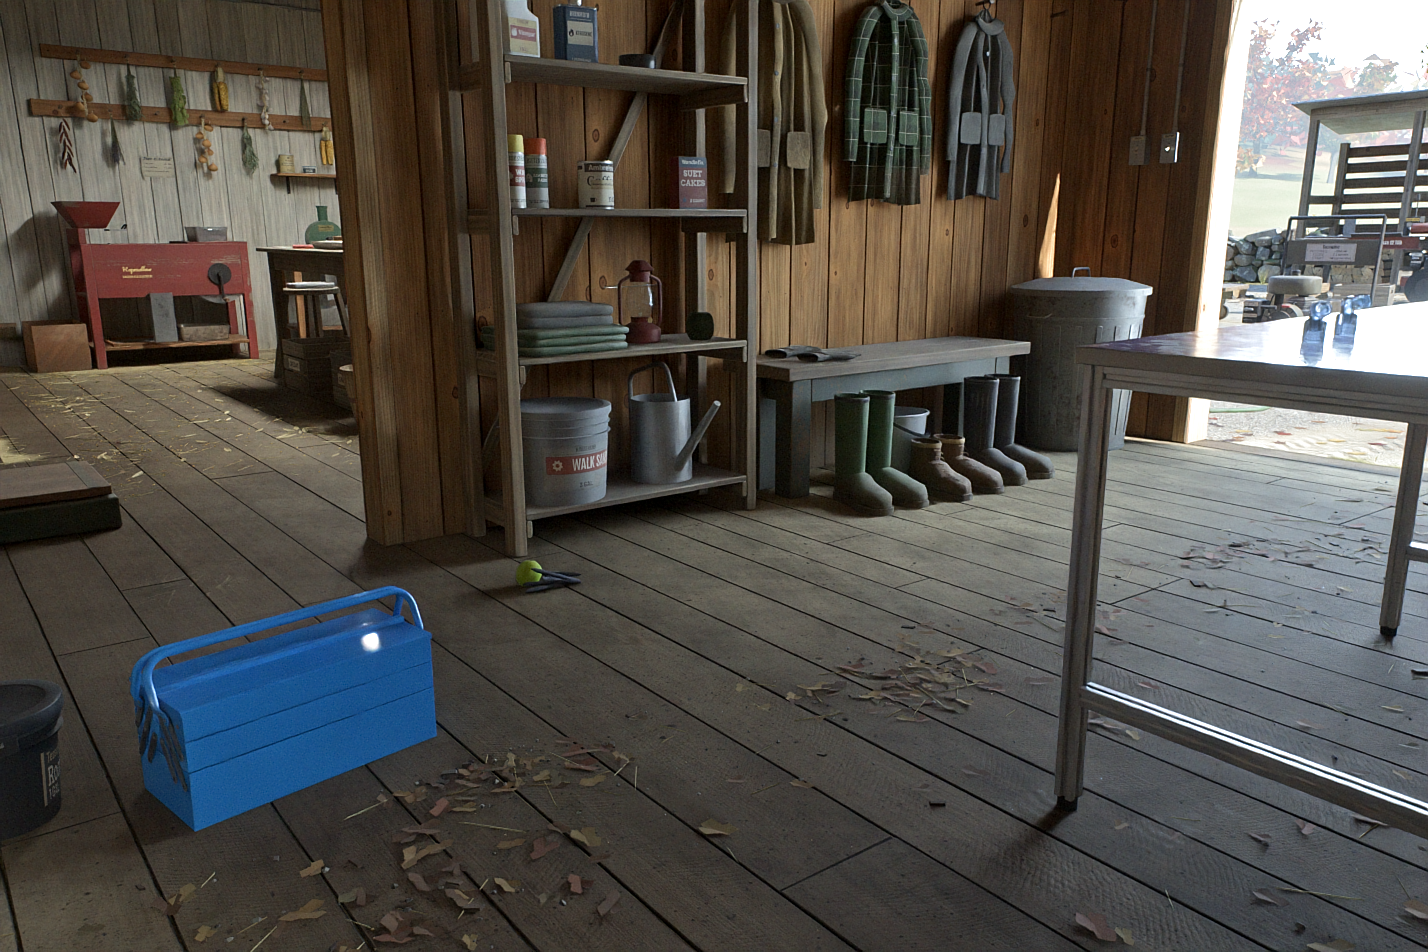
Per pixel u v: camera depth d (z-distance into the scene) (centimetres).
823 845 164.1
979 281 457.6
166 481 402.8
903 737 198.1
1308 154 1430.0
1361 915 148.1
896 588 279.2
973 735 198.9
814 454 418.0
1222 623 254.2
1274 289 700.7
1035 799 176.9
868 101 392.8
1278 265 1615.5
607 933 144.2
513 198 297.1
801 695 215.9
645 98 343.0
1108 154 470.3
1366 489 378.7
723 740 197.5
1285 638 245.1
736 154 334.5
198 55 775.5
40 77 723.8
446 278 316.2
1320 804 175.7
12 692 175.0
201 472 417.3
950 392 442.5
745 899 151.0
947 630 250.1
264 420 529.0
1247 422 506.5
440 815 173.2
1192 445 456.7
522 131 322.3
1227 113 432.4
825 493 378.7
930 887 153.5
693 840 165.4
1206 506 358.6
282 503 370.1
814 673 226.5
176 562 305.3
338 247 539.9
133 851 164.5
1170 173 450.4
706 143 362.3
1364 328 178.7
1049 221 478.1
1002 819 171.2
